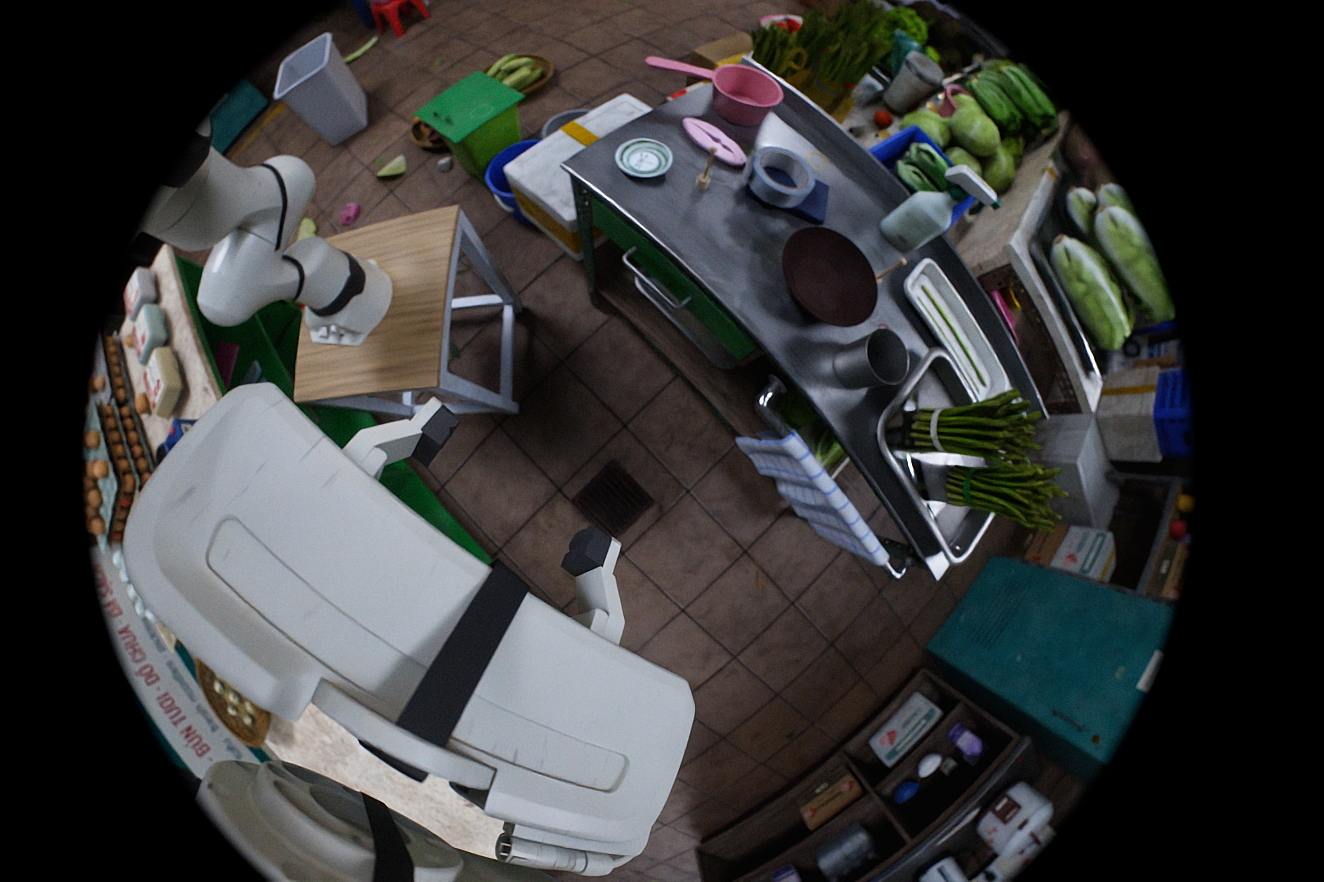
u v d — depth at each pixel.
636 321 1.157
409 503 1.241
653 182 0.575
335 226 1.252
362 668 0.078
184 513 0.053
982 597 1.366
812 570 1.430
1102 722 0.489
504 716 0.098
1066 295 0.435
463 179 1.285
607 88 1.292
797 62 0.797
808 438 1.198
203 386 0.495
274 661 0.057
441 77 1.229
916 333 0.612
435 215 0.646
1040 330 0.527
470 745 0.087
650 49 1.286
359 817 0.070
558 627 0.123
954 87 0.650
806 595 1.434
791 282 0.582
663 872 1.488
